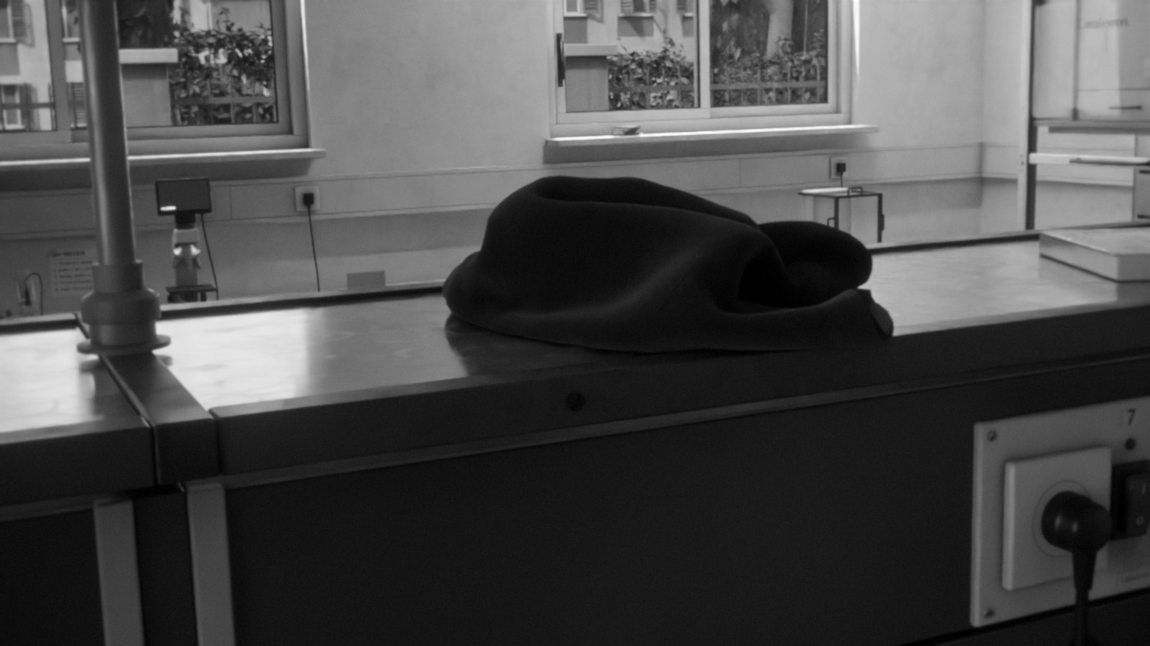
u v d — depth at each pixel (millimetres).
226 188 4603
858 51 5646
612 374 631
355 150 4816
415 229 4949
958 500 858
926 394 835
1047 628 905
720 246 691
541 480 733
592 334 695
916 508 844
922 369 707
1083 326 749
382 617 705
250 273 4721
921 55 5782
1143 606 941
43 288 4446
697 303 659
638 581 767
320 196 4741
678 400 648
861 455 821
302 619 687
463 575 721
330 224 4815
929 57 5800
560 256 744
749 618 803
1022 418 864
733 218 766
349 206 4789
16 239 4392
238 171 4656
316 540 685
